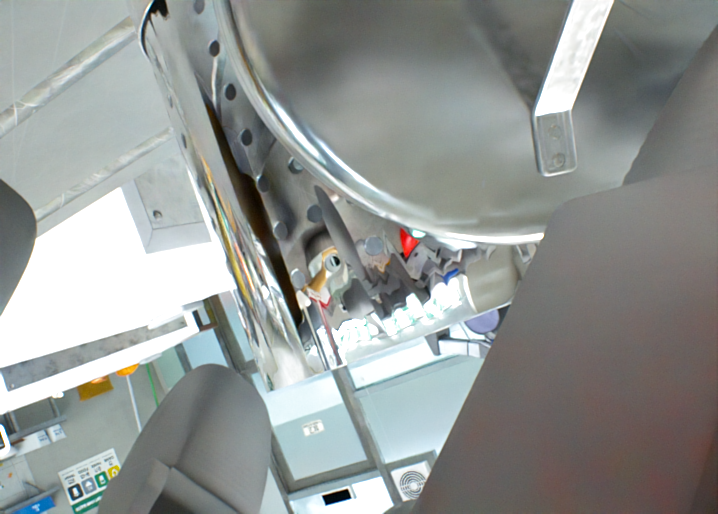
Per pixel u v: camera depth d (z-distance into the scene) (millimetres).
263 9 149
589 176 169
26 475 6426
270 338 210
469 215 164
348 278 191
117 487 143
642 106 170
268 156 199
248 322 220
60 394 3869
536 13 162
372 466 7090
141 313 1090
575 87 159
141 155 413
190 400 155
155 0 219
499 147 164
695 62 52
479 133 162
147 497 136
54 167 384
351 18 153
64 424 6914
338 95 155
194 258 787
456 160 162
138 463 146
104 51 275
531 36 162
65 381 1906
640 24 167
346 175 158
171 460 143
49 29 249
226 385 161
